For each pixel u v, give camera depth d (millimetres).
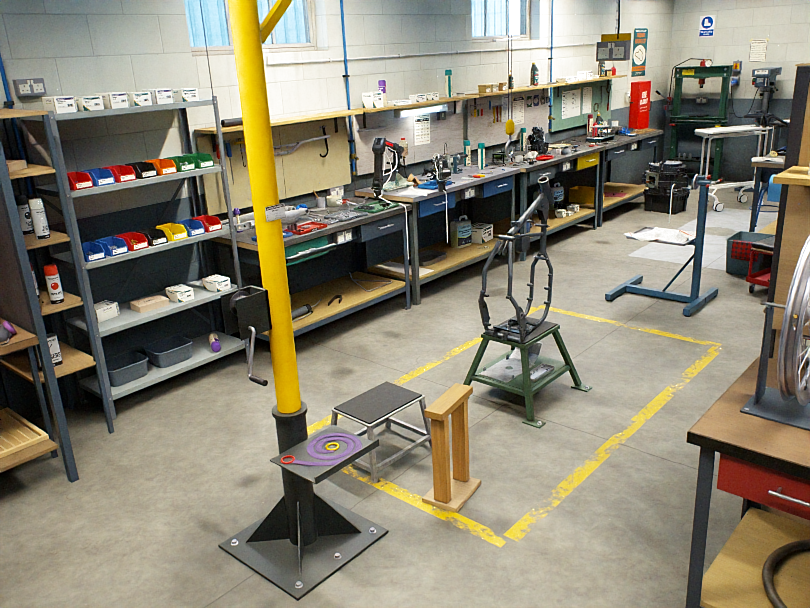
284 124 5308
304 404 2939
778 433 2159
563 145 7792
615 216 8490
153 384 4696
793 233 2472
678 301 5690
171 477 3642
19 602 2853
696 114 9942
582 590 2762
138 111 4031
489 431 3920
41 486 3625
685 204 8543
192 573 2958
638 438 3782
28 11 3890
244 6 2378
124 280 4581
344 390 4478
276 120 5096
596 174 7798
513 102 7424
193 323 5027
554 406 4154
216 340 4796
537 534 3085
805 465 1997
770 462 2054
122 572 2986
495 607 2699
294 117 5265
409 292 5784
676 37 10078
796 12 9067
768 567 2476
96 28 4172
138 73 4406
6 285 3511
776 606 2323
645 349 4850
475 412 4130
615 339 5034
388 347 5089
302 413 2877
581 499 3304
